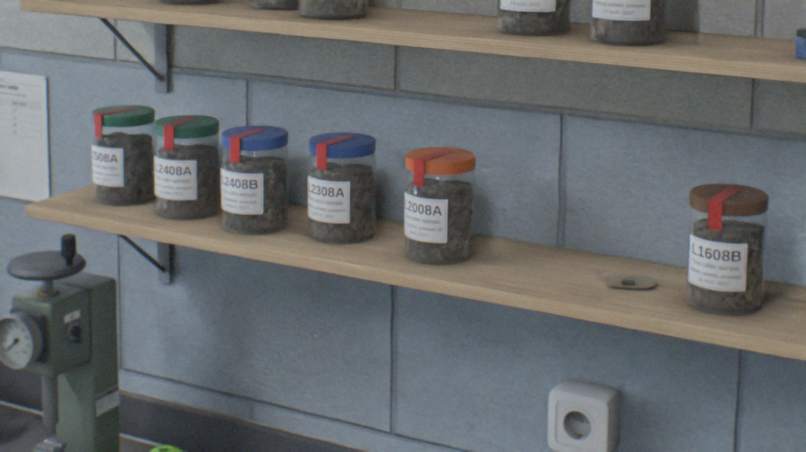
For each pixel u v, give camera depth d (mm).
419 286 1652
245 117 1996
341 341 1962
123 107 1984
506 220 1816
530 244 1788
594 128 1743
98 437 1986
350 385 1964
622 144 1728
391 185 1893
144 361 2141
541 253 1750
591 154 1749
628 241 1739
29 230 2223
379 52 1878
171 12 1779
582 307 1554
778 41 1588
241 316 2041
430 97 1849
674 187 1702
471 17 1764
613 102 1727
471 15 1785
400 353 1918
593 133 1744
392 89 1875
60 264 1906
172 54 2045
